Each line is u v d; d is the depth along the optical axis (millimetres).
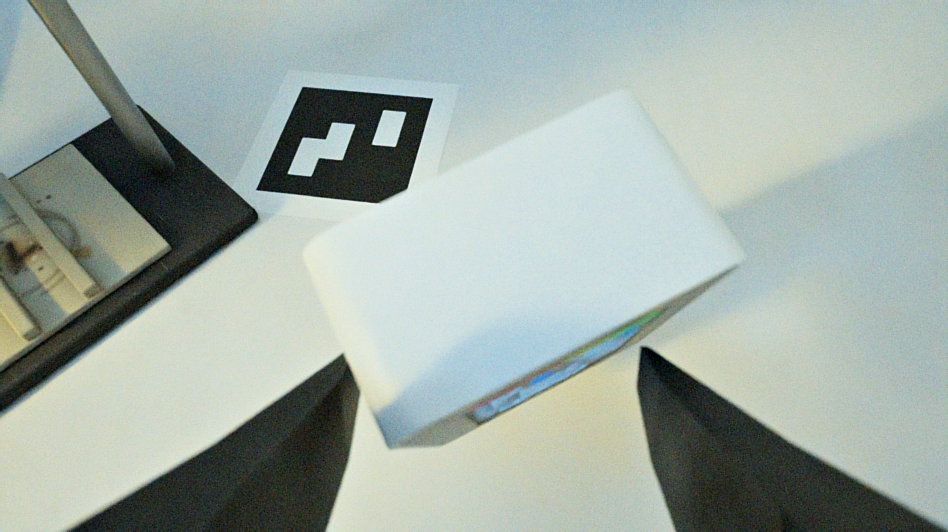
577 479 199
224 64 315
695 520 97
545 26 323
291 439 92
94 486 203
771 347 222
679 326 227
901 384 213
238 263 249
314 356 226
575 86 298
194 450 208
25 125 295
